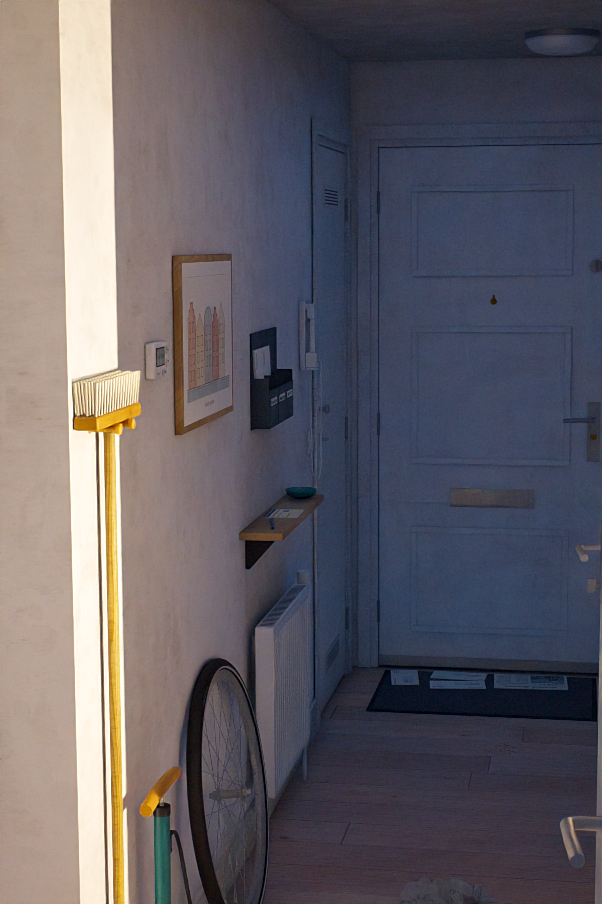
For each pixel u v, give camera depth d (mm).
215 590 4272
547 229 6415
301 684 5081
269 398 4664
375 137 6471
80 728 3144
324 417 5992
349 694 6351
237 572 4539
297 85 5334
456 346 6535
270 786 4686
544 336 6469
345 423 6491
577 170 6366
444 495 6619
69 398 3044
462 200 6458
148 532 3609
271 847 4750
